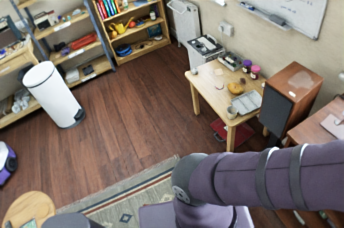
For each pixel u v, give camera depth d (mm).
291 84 945
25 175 1946
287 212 1253
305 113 1076
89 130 2209
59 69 2818
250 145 1777
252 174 298
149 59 2860
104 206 1625
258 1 1258
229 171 332
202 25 2185
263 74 1608
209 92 1572
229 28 1682
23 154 2141
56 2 2246
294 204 248
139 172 1795
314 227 934
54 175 1898
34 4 2139
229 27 1681
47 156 2067
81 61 2902
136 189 1689
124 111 2302
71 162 1971
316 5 890
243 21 1529
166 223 563
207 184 356
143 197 1634
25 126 2446
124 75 2725
